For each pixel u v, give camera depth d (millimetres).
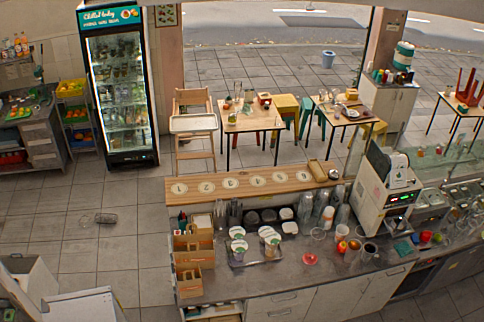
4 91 3586
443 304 2778
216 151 4348
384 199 2021
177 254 1948
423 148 2299
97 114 3429
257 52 6658
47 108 3466
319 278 2055
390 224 2113
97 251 3147
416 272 2473
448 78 6522
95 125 4244
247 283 2020
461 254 2385
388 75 4333
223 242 2221
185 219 2274
